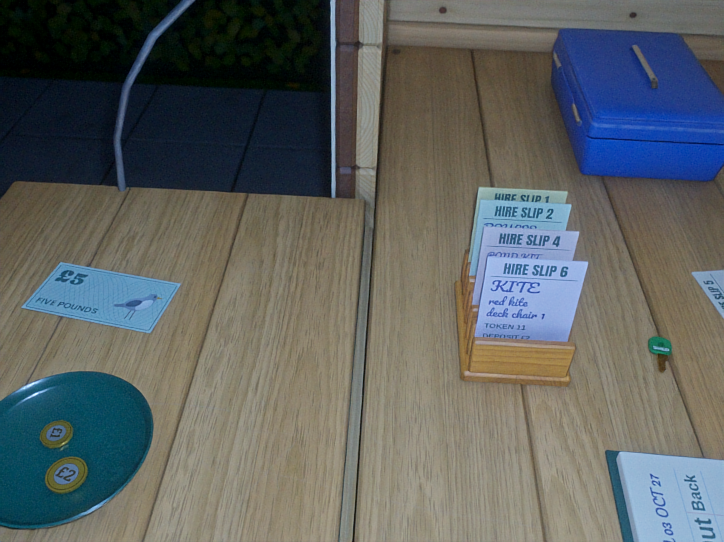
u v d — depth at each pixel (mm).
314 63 2881
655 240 716
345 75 668
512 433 533
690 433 537
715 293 656
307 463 508
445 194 768
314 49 2810
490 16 1027
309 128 2677
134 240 694
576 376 577
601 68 829
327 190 2373
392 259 683
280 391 557
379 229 718
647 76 807
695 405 558
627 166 788
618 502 487
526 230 536
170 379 563
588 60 845
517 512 484
